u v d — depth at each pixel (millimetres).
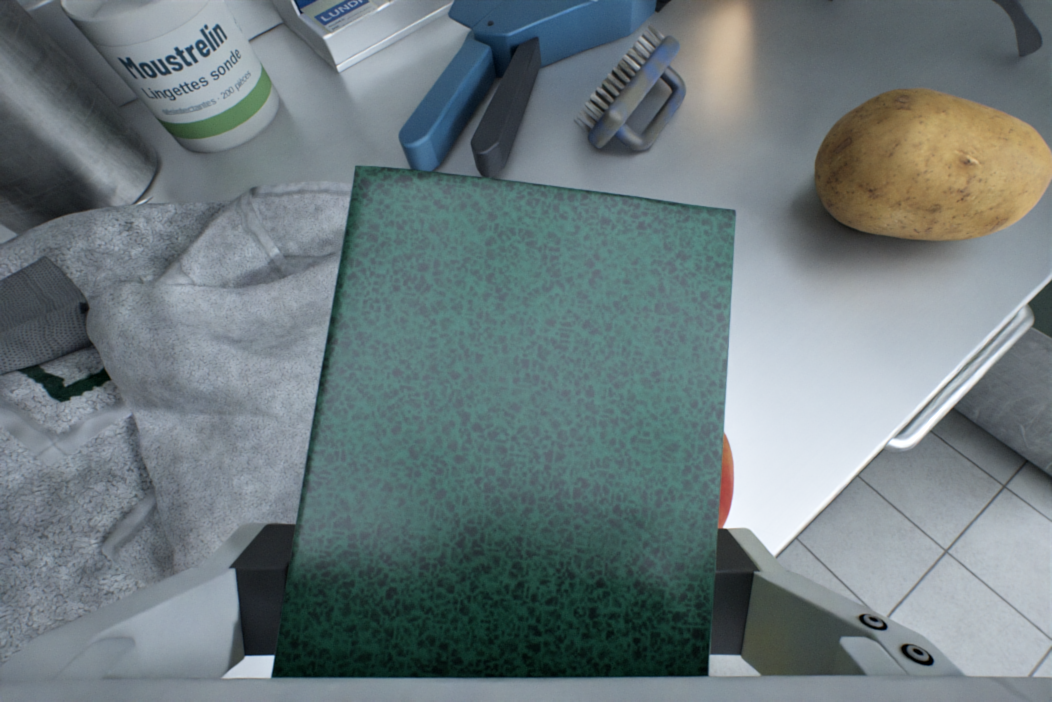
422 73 412
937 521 1024
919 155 234
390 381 85
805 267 287
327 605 80
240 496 241
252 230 308
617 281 88
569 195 90
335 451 83
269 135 398
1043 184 238
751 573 89
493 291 87
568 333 87
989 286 269
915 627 947
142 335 241
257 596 87
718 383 87
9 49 292
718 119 349
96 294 302
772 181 319
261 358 246
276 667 78
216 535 233
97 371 267
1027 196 238
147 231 328
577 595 81
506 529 82
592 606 81
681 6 415
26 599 229
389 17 421
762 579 88
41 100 310
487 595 81
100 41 321
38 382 253
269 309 283
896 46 363
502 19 372
